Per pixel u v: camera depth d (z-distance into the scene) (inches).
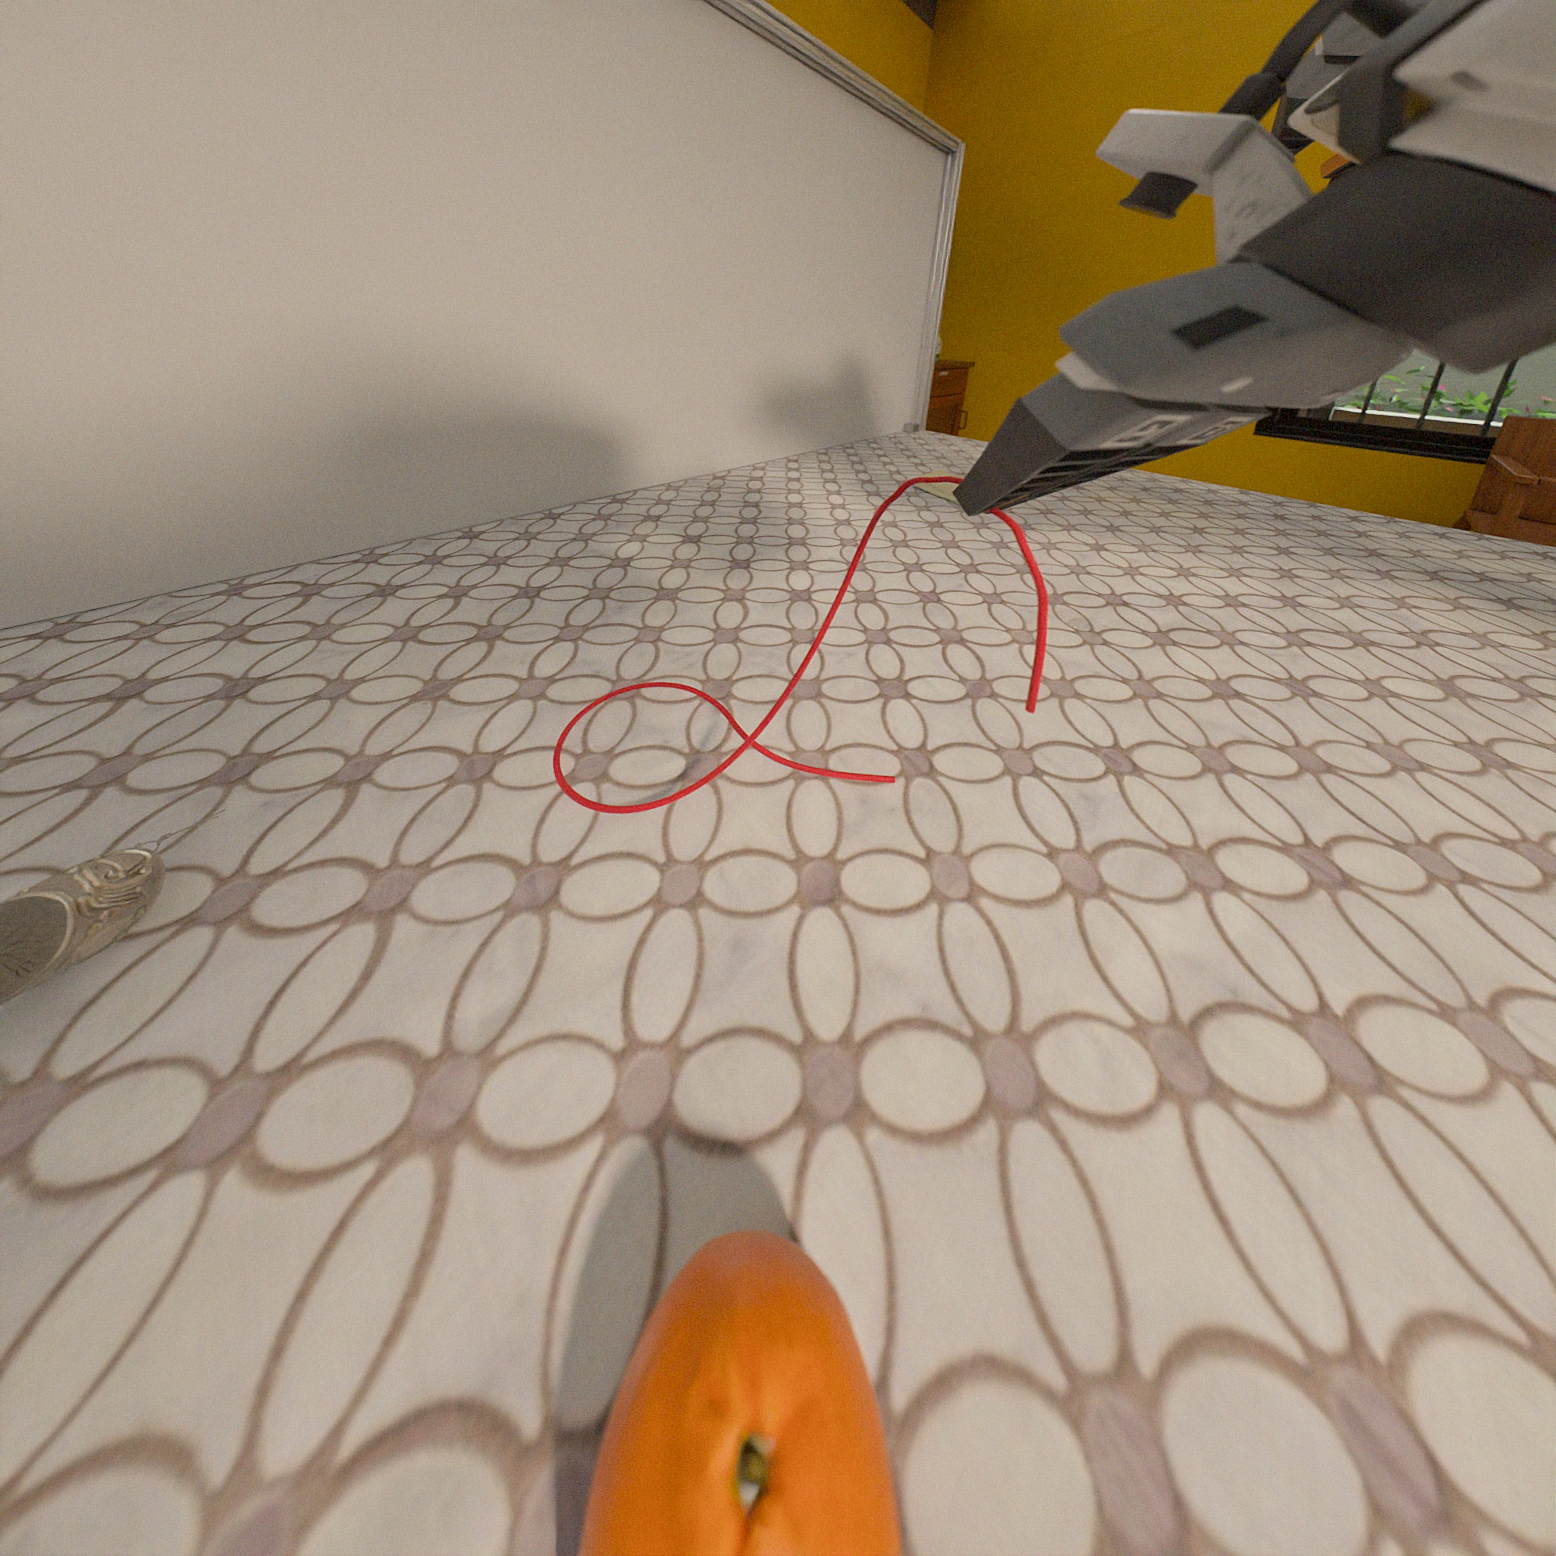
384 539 20.02
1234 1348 4.74
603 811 9.54
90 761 10.15
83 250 13.61
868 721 12.19
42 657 12.99
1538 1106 6.39
